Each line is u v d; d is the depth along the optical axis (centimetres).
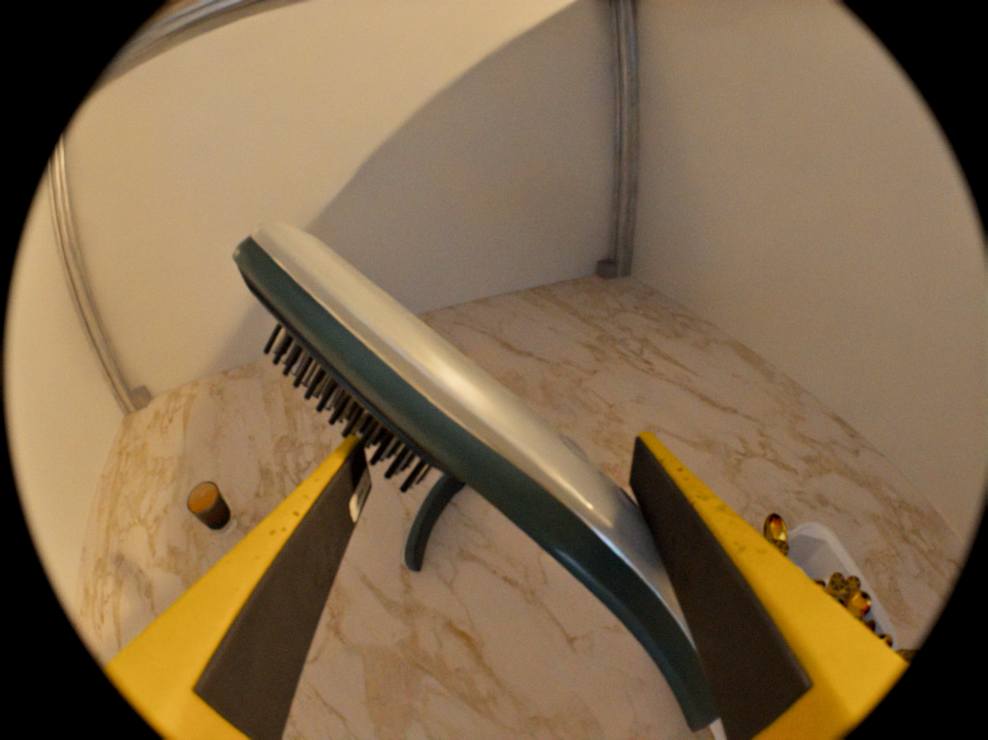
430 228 72.6
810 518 35.7
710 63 48.5
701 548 5.8
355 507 8.7
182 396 61.5
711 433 49.5
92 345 46.1
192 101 39.3
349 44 46.9
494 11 51.9
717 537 5.5
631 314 77.5
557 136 71.7
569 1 54.2
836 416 48.9
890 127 24.5
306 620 5.5
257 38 38.5
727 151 55.3
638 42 60.4
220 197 51.8
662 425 51.6
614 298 83.6
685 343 68.1
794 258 50.8
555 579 35.1
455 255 77.7
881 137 26.9
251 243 9.2
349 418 11.3
